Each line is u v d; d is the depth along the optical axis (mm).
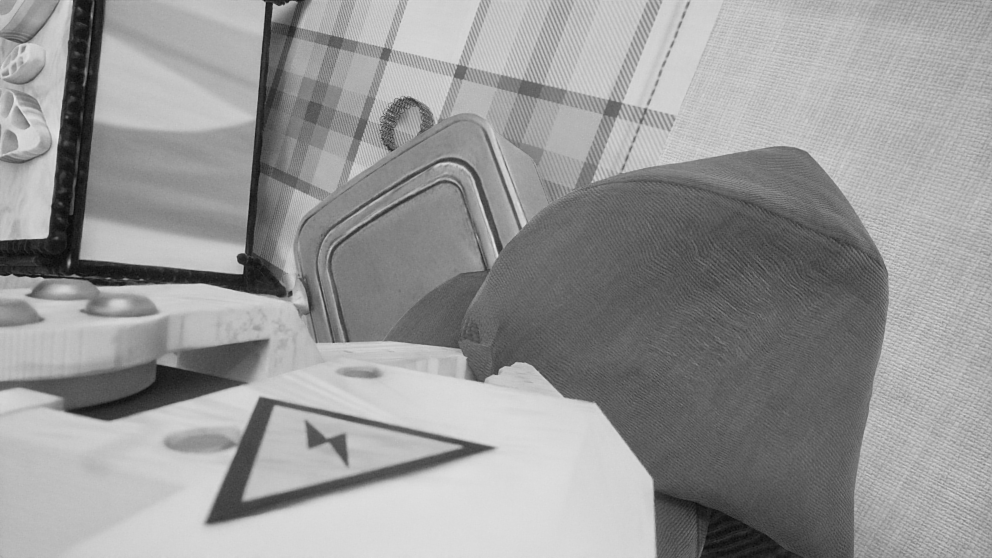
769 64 150
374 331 171
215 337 61
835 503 116
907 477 128
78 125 174
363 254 176
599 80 174
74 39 172
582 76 177
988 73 127
